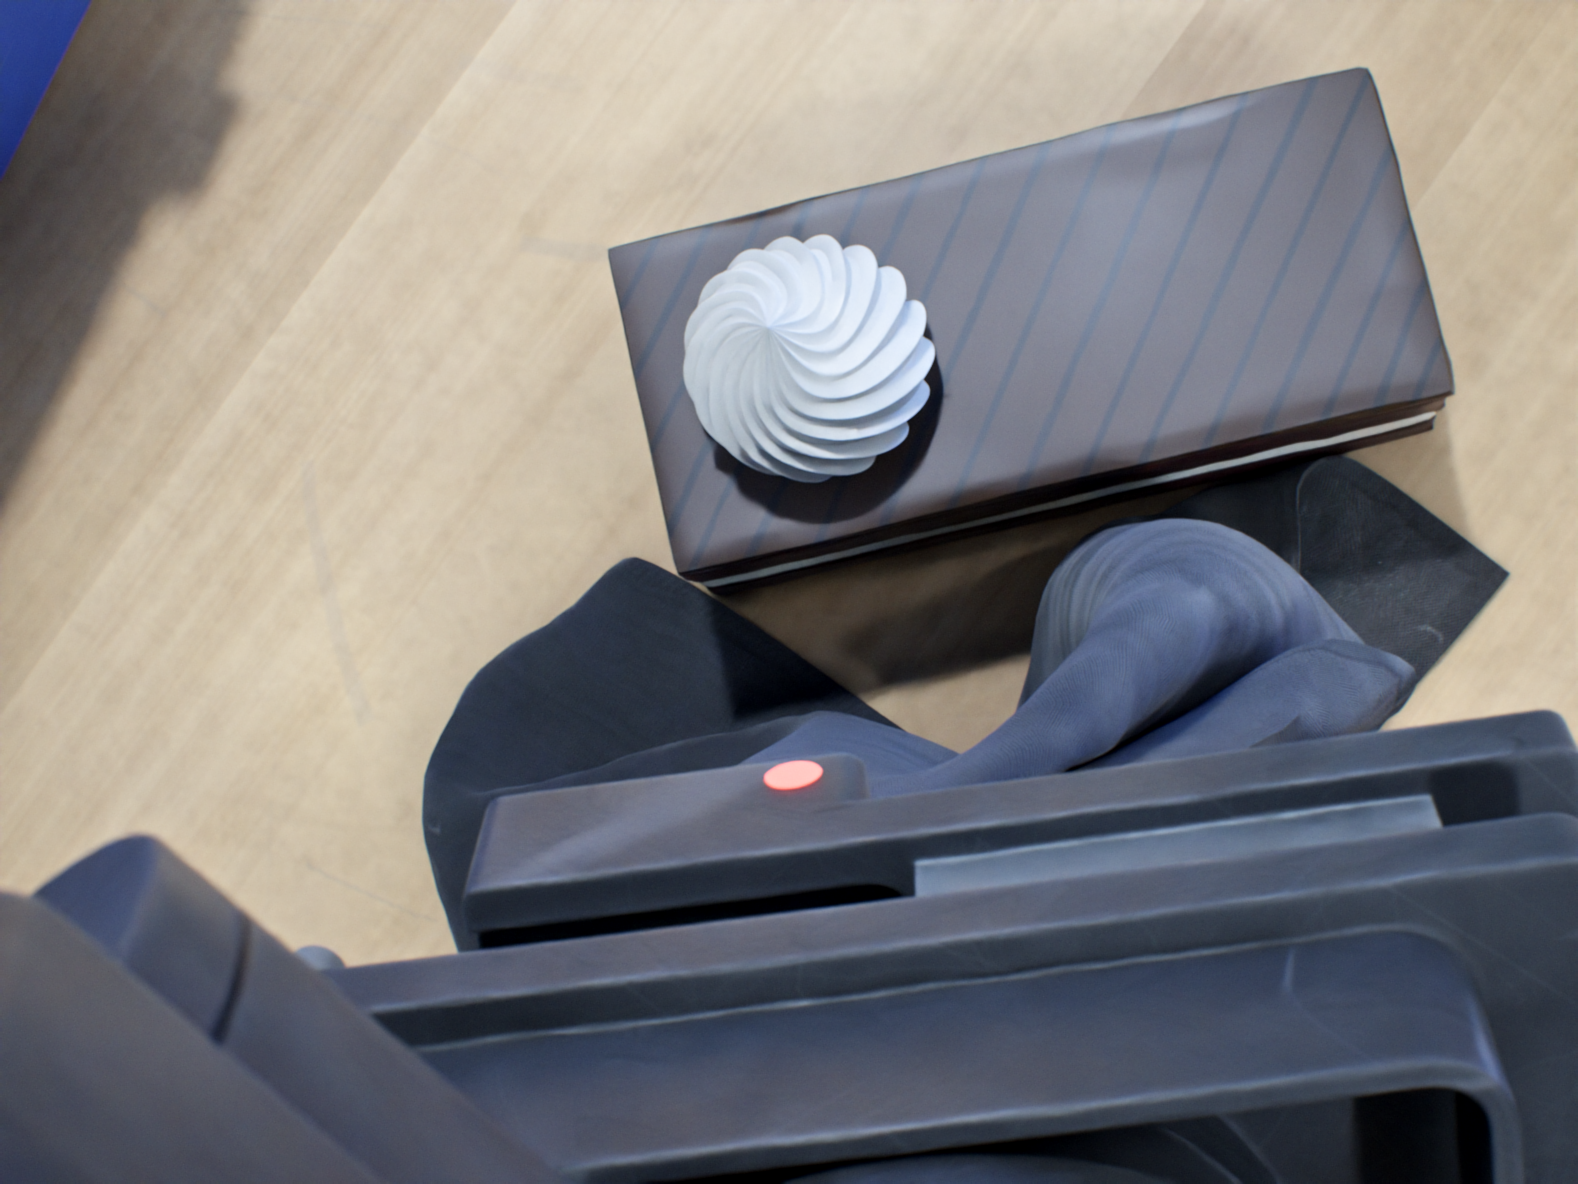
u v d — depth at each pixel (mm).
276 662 500
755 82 497
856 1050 208
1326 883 211
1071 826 228
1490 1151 198
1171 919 211
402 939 493
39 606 506
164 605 503
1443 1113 217
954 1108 199
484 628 495
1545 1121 217
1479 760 225
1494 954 212
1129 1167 202
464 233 502
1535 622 472
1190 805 227
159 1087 111
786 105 496
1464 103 480
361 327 503
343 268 504
